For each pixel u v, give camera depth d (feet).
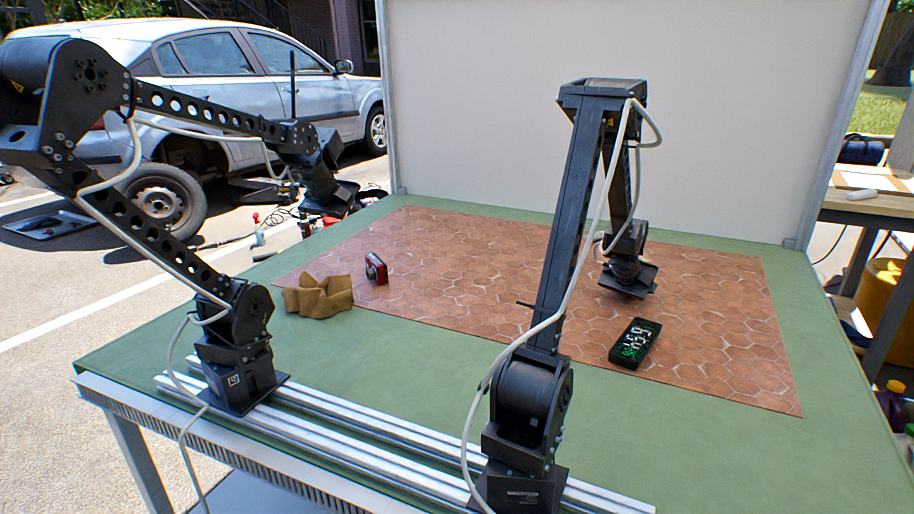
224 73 13.462
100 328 8.004
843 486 2.205
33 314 8.417
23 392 6.581
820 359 3.057
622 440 2.461
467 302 3.709
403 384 2.862
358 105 17.194
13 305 8.702
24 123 1.636
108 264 10.231
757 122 4.353
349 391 2.809
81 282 9.495
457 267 4.263
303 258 4.473
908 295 5.312
